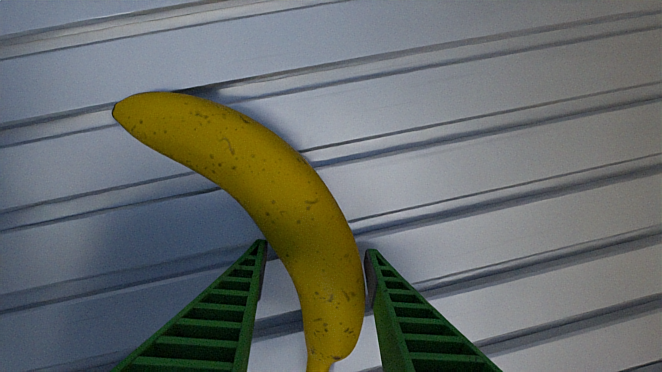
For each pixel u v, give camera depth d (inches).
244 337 5.29
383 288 6.81
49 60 7.68
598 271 9.17
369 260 7.72
